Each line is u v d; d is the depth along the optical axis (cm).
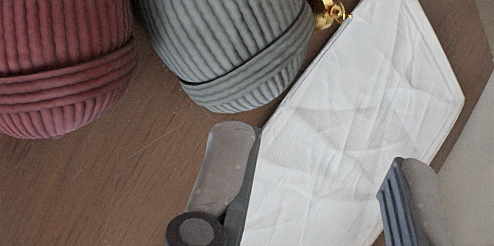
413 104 31.2
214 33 15.3
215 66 16.2
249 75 16.7
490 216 36.6
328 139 27.2
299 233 29.2
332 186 29.2
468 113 39.4
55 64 12.3
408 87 30.1
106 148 20.2
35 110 12.3
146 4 15.1
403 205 10.0
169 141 22.0
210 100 17.5
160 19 15.0
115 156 20.6
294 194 27.4
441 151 37.9
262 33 16.1
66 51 12.3
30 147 17.9
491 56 37.8
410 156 33.5
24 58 11.6
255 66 16.6
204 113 22.5
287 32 16.8
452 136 38.3
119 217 21.9
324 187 28.8
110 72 13.7
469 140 41.7
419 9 27.9
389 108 29.6
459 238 38.0
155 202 22.8
